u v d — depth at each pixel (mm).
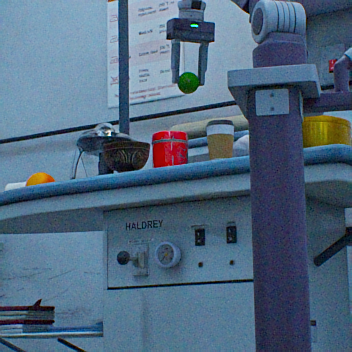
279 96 1639
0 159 3432
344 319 2272
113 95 3196
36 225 2577
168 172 2163
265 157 1628
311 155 1980
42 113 3357
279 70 1639
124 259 2169
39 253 3275
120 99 2887
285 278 1587
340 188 2057
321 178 1974
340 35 2790
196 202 2183
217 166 2097
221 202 2148
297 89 1654
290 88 1644
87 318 3129
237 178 2079
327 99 1728
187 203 2195
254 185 1631
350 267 2673
